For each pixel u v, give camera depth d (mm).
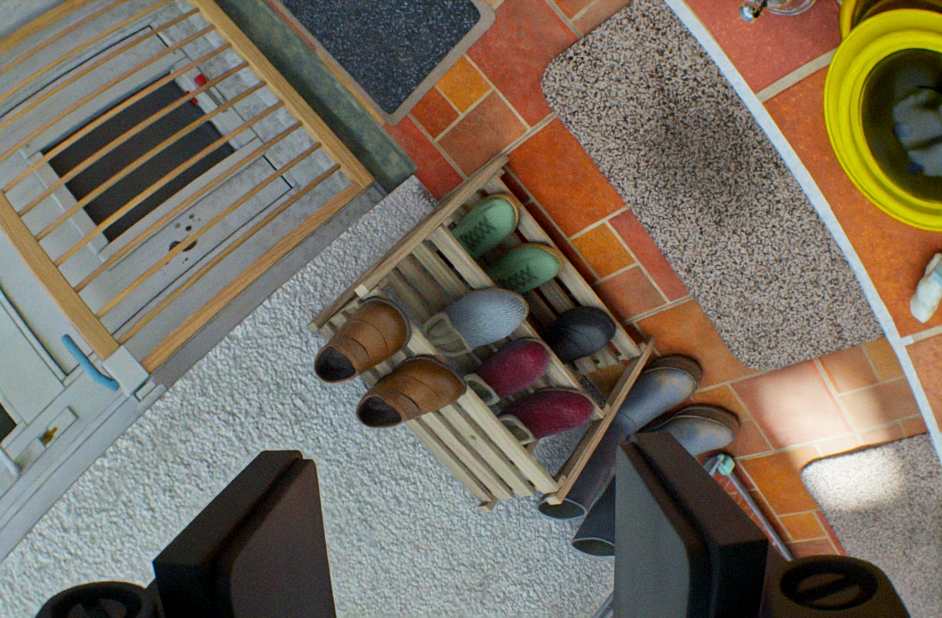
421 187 1563
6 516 1010
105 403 1199
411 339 1160
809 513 1527
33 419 1110
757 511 1574
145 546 1047
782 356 1290
